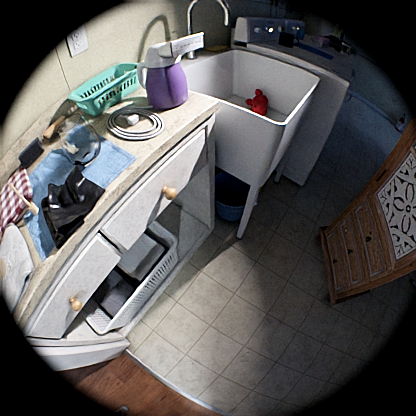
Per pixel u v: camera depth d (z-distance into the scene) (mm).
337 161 1593
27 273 252
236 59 895
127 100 522
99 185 365
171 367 883
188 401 760
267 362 888
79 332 568
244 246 1243
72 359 438
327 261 1058
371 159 1641
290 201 1391
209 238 1271
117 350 809
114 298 903
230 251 1229
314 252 1206
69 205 338
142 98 520
